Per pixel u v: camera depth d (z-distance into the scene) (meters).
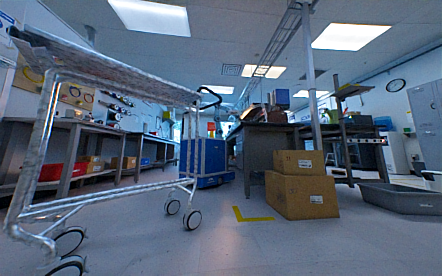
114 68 0.681
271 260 0.613
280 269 0.570
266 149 1.537
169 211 1.024
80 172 1.574
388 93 3.526
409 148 3.177
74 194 1.623
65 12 2.293
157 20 2.337
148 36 2.655
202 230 0.835
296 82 4.381
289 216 0.954
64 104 1.753
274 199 1.131
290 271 0.563
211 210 1.113
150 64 3.474
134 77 0.758
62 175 1.274
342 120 1.548
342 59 3.341
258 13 2.215
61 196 1.249
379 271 0.590
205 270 0.563
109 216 1.042
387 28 2.579
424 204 1.137
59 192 1.252
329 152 4.876
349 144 3.834
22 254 0.718
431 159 2.612
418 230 0.914
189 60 3.318
